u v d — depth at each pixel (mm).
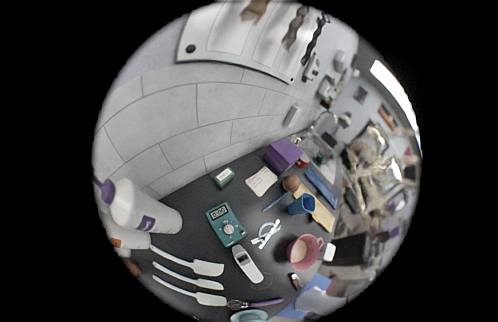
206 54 67
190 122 156
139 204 58
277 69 170
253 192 342
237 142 332
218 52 74
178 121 132
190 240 174
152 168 135
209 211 234
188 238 176
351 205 1030
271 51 114
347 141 1923
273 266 185
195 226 208
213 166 328
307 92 395
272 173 418
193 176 278
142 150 94
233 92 173
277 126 458
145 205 72
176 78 72
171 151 160
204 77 105
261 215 295
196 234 194
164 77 54
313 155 666
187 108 129
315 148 763
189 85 99
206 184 304
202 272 117
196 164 255
